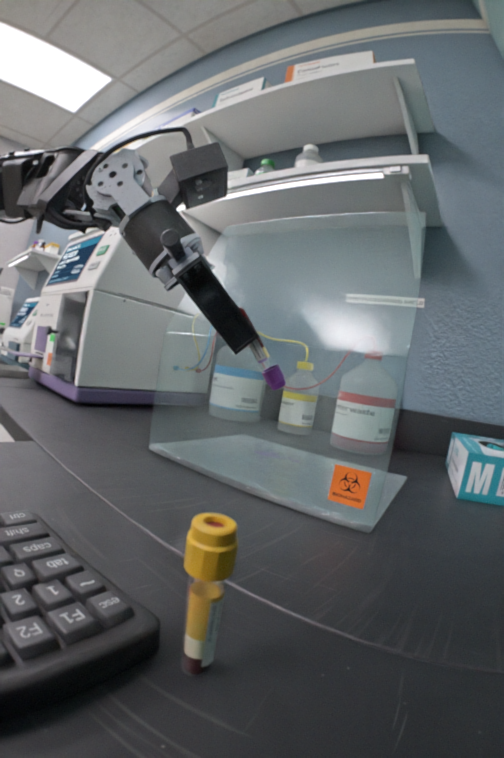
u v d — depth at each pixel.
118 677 0.086
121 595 0.123
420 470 0.515
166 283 0.267
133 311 0.691
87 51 1.200
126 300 0.671
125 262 0.653
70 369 0.671
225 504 0.301
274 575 0.191
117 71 1.425
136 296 0.691
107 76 1.459
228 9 0.969
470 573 0.187
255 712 0.080
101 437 0.440
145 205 0.260
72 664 0.072
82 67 1.335
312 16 0.961
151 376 0.755
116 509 0.246
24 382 0.733
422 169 0.497
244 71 1.145
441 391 0.677
